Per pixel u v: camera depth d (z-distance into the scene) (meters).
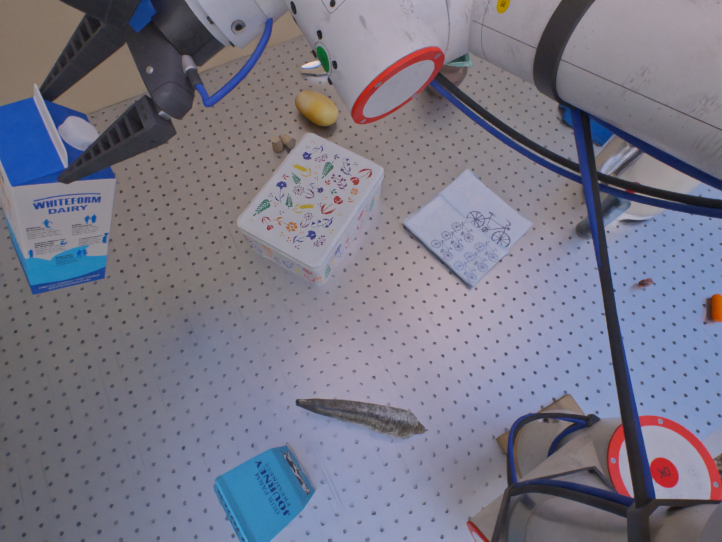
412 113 0.892
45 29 0.724
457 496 0.609
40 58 0.757
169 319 0.713
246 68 0.308
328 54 0.277
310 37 0.286
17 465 0.625
